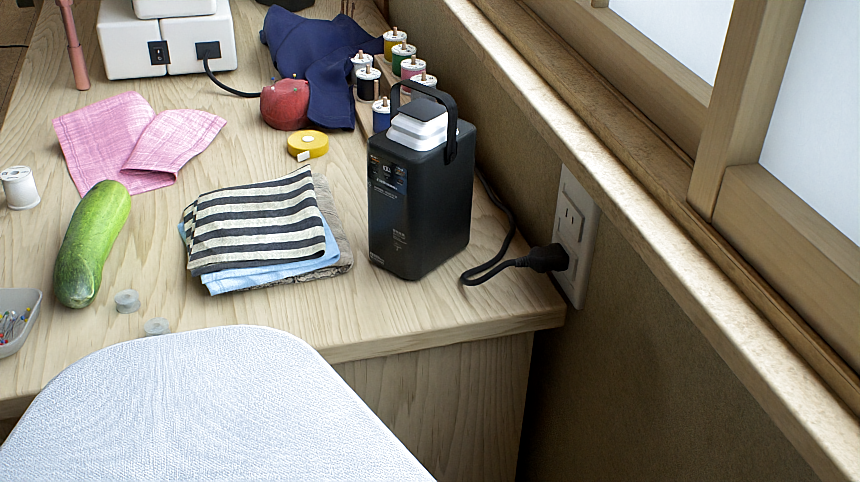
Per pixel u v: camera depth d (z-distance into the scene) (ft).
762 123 1.671
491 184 3.074
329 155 3.093
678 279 1.710
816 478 1.472
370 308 2.358
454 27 3.023
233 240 2.491
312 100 3.233
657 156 2.050
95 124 3.066
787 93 1.612
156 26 3.460
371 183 2.353
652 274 1.961
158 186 2.870
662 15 2.228
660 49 2.241
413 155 2.239
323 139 3.107
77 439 1.601
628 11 2.405
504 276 2.499
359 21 4.278
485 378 2.570
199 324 2.283
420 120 2.250
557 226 2.441
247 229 2.543
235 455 1.578
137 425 1.634
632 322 2.097
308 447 1.599
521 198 2.776
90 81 3.587
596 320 2.311
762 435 1.614
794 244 1.531
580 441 2.548
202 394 1.708
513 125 2.758
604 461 2.387
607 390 2.301
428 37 3.676
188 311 2.328
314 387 1.733
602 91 2.363
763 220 1.611
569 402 2.595
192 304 2.354
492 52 2.688
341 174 2.979
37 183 2.877
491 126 2.984
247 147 3.129
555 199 2.487
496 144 2.956
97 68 3.704
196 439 1.609
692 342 1.825
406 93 3.234
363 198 2.848
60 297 2.255
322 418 1.662
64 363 2.143
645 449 2.120
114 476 1.530
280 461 1.569
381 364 2.415
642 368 2.076
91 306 2.335
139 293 2.389
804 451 1.382
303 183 2.725
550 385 2.742
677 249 1.786
